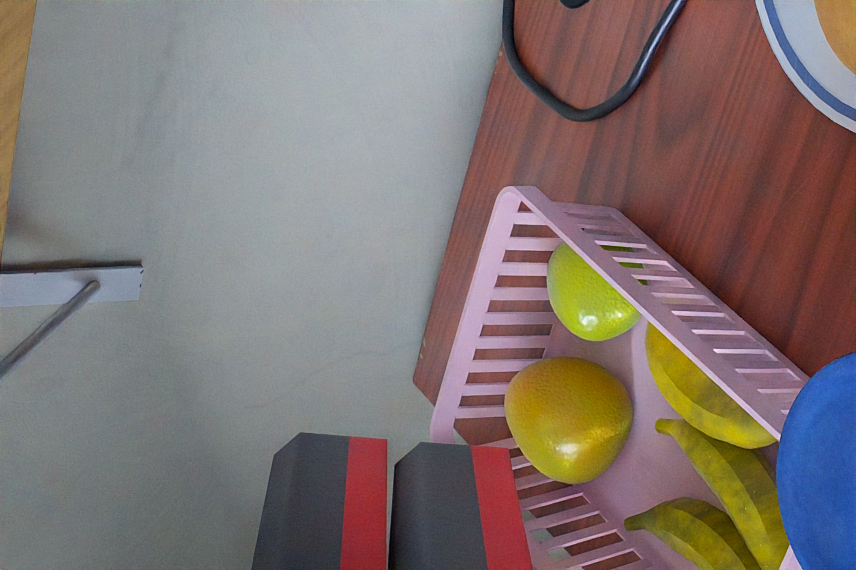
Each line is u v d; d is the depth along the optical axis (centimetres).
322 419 100.2
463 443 110.2
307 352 96.7
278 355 95.2
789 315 75.3
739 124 77.6
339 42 87.5
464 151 97.6
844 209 72.6
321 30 86.3
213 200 86.7
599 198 85.8
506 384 87.3
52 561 90.3
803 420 61.4
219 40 82.1
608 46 85.0
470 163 95.1
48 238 80.3
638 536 83.3
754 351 74.3
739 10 77.5
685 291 77.4
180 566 97.7
